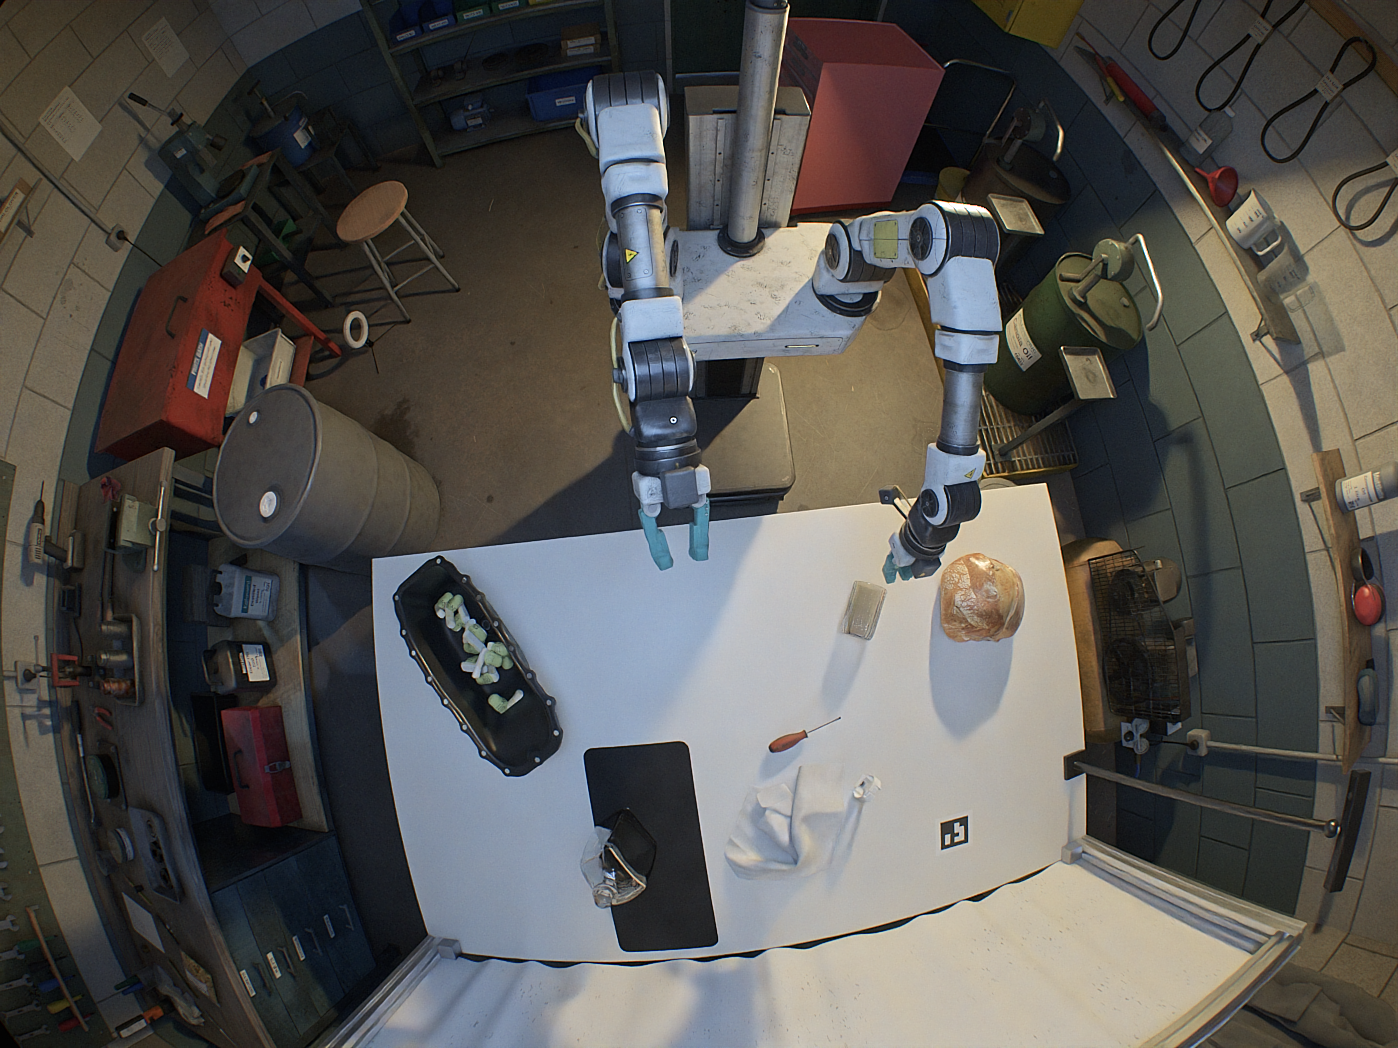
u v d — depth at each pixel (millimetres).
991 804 872
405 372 1842
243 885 758
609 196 422
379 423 1786
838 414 1883
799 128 644
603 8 1685
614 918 786
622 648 916
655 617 932
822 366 1926
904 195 2193
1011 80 1520
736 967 743
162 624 779
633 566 951
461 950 737
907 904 818
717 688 909
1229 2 426
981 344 483
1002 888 820
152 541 711
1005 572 899
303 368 1605
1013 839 854
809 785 859
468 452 1778
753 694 909
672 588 946
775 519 985
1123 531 1602
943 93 2032
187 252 967
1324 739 665
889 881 830
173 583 1216
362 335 1752
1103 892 659
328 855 1180
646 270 443
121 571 728
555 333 1905
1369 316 486
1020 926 676
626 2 1675
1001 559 991
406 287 1939
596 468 1788
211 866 743
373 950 1279
